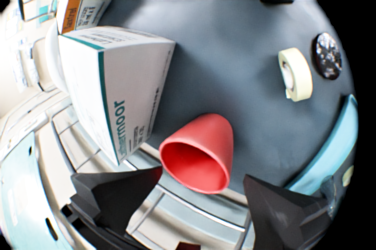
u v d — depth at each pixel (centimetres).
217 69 14.4
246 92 13.4
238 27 9.3
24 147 44.0
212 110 18.5
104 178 6.1
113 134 17.0
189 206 29.0
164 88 22.0
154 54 13.6
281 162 13.6
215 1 8.6
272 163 15.0
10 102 99.6
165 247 25.0
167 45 14.3
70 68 13.9
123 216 6.6
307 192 8.8
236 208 32.0
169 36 15.4
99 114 14.0
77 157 50.9
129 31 15.7
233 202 35.9
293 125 10.1
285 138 11.8
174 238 27.6
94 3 13.3
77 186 5.4
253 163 18.0
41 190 28.6
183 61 16.8
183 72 17.9
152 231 29.6
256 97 12.8
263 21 6.7
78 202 5.1
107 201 5.5
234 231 25.1
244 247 19.2
